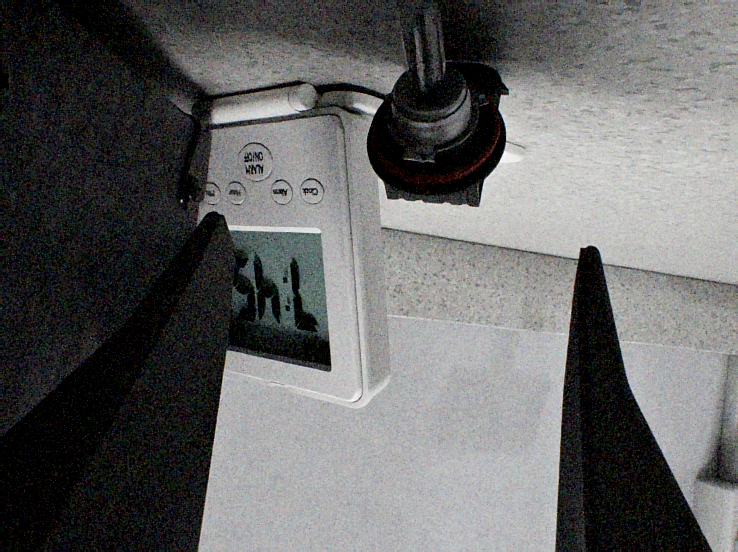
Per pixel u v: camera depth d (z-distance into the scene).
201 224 0.146
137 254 0.207
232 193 0.265
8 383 0.149
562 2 0.153
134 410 0.127
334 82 0.227
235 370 0.280
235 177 0.263
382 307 0.241
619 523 0.104
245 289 0.276
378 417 0.662
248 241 0.273
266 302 0.271
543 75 0.198
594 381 0.118
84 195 0.171
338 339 0.238
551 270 0.713
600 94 0.209
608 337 0.123
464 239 0.661
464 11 0.163
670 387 0.807
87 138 0.170
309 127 0.233
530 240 0.606
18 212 0.145
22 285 0.149
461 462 0.699
